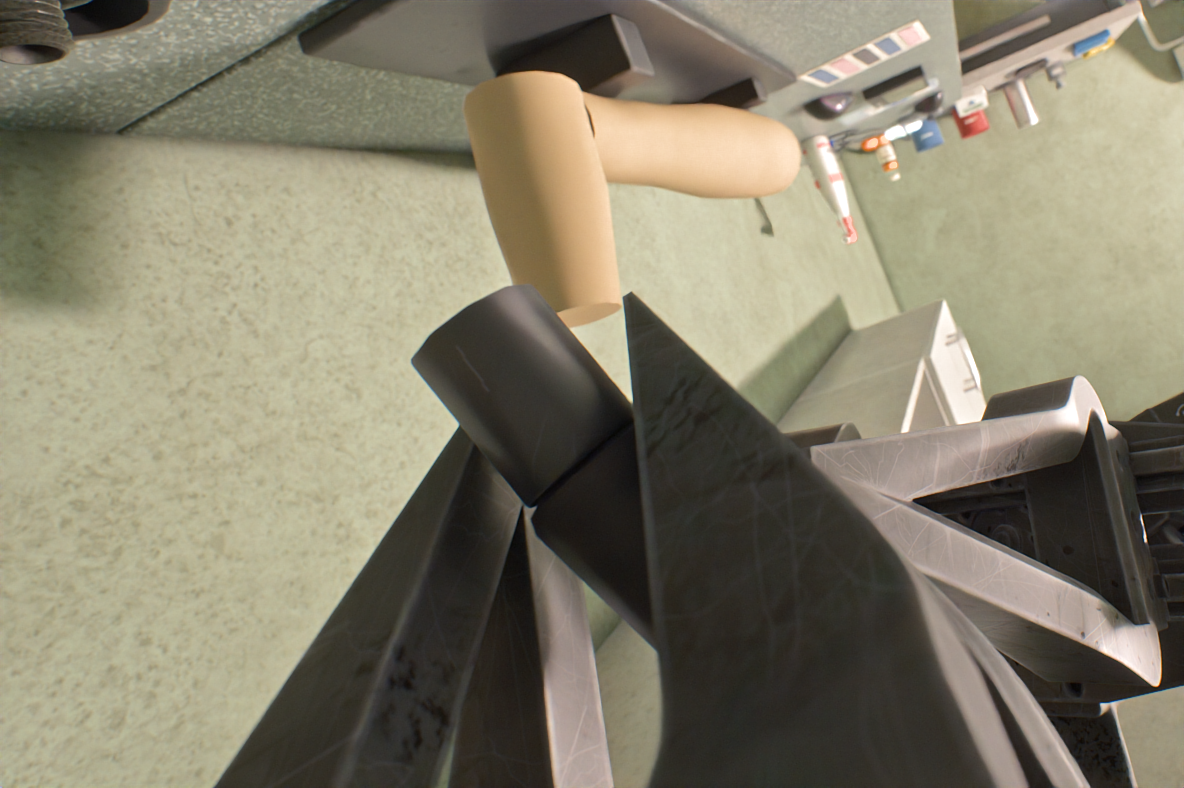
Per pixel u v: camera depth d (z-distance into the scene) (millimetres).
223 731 404
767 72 879
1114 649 108
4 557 350
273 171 561
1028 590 103
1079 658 111
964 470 108
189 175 500
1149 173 2883
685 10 611
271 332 513
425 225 691
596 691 80
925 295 3116
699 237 1322
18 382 378
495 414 72
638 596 71
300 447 502
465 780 72
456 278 704
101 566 382
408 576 66
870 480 96
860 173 3136
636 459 74
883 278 3069
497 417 72
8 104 388
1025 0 2935
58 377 394
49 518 370
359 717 55
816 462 92
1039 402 134
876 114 1715
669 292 1125
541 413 73
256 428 480
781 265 1741
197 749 391
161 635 394
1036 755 61
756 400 1292
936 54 1269
